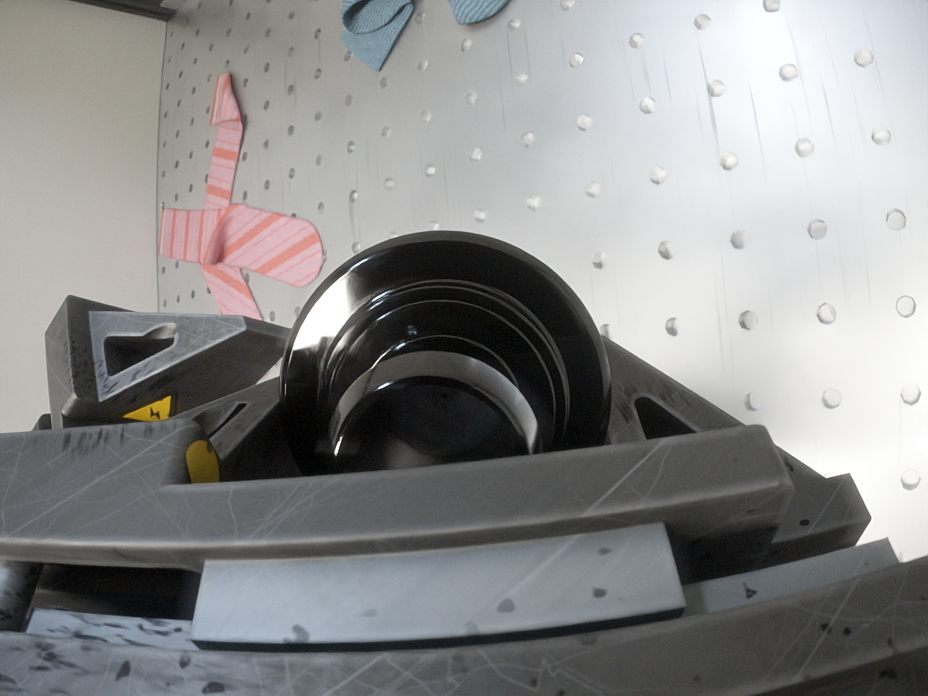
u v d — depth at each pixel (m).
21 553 0.053
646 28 0.401
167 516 0.053
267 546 0.050
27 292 0.747
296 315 0.670
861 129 0.315
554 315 0.085
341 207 0.614
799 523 0.071
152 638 0.051
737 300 0.375
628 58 0.412
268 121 0.699
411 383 0.058
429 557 0.050
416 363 0.060
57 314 0.145
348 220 0.608
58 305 0.784
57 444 0.061
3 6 0.700
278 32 0.688
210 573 0.051
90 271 0.825
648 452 0.053
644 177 0.412
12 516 0.054
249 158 0.726
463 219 0.515
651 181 0.409
